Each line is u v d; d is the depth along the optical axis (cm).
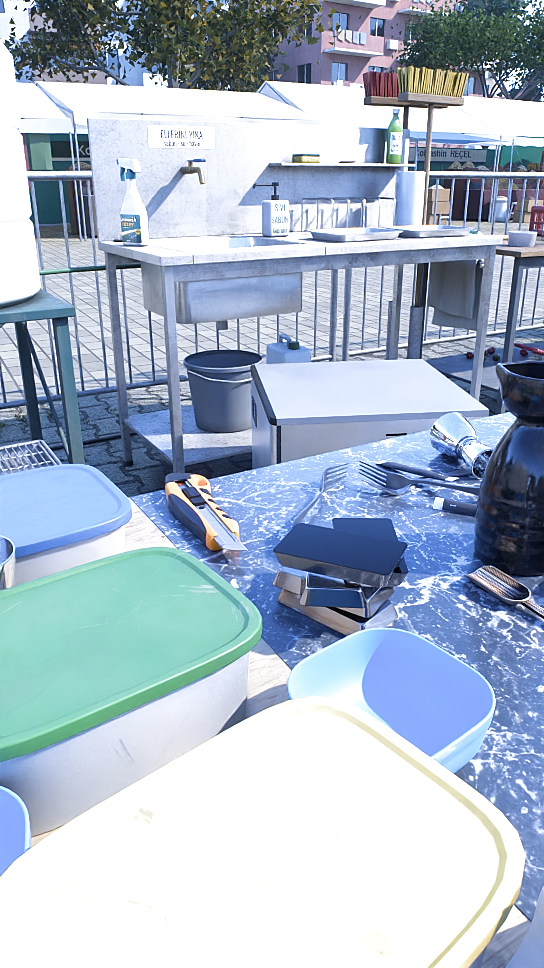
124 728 35.6
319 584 49.4
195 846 26.8
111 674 36.2
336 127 280.5
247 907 24.6
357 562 46.8
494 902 24.5
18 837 32.3
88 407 354.5
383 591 51.9
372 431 182.4
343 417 179.8
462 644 49.5
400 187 288.8
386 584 46.2
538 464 54.5
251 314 236.8
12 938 23.5
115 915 24.3
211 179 262.0
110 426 326.6
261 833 27.4
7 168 195.5
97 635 39.3
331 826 27.7
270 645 49.5
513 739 41.1
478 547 59.9
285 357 274.4
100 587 43.9
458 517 67.9
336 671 42.8
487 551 58.8
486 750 40.3
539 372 57.3
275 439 179.9
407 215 290.7
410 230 256.4
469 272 291.6
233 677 39.6
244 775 30.1
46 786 34.0
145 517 68.2
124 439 277.2
